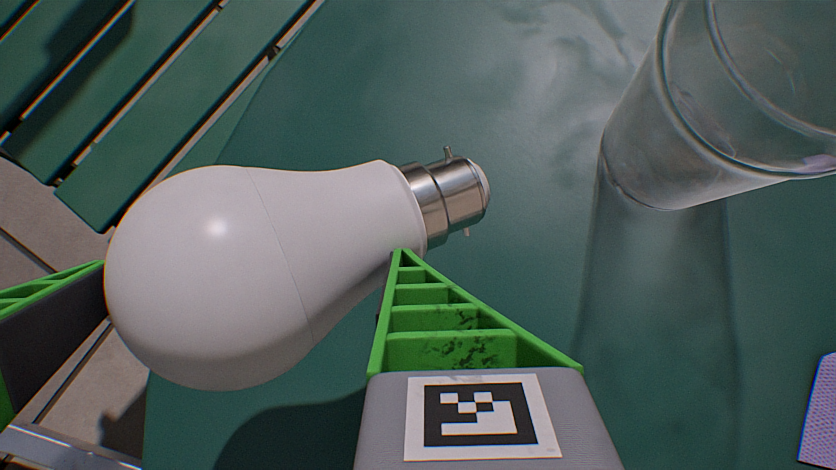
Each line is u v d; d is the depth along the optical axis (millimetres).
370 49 267
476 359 103
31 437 823
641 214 254
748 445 240
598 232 253
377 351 96
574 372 87
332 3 270
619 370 246
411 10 269
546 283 251
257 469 246
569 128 259
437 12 268
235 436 248
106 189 540
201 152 542
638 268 251
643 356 246
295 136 263
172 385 251
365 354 250
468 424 76
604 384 245
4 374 123
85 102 551
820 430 239
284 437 247
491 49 265
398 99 264
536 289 251
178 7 560
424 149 260
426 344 103
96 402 963
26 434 823
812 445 238
